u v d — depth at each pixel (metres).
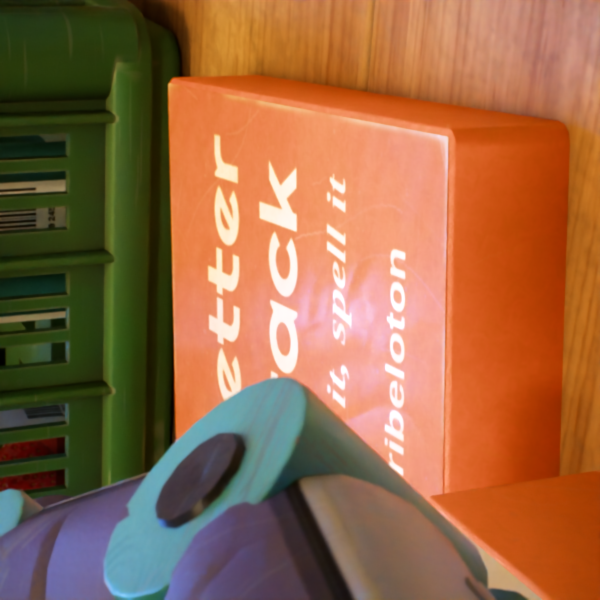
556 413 0.291
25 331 0.469
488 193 0.276
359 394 0.315
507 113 0.298
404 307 0.293
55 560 0.090
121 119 0.451
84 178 0.460
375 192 0.300
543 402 0.289
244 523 0.074
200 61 0.449
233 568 0.071
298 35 0.385
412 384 0.293
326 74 0.372
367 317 0.308
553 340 0.287
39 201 0.456
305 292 0.335
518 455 0.289
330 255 0.322
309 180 0.328
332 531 0.071
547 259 0.283
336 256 0.319
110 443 0.484
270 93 0.349
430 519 0.083
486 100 0.306
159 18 0.478
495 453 0.287
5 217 0.493
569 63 0.279
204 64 0.446
